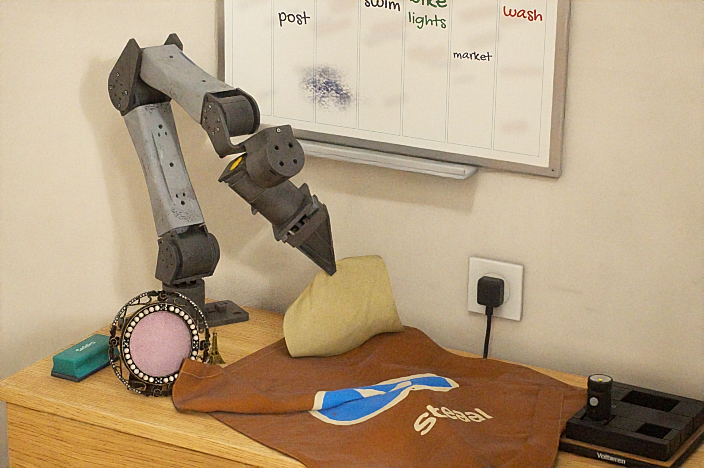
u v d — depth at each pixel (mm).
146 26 2718
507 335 2560
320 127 2602
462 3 2439
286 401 2337
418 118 2520
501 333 2564
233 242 2749
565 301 2500
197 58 2689
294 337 2503
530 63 2414
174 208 2593
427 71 2493
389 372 2449
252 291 2757
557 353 2529
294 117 2619
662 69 2339
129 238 2846
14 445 2455
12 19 2840
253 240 2730
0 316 3026
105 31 2758
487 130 2473
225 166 2718
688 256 2393
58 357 2443
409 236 2594
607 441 2224
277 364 2509
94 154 2834
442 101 2494
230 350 2564
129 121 2628
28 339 3010
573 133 2425
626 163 2399
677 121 2348
